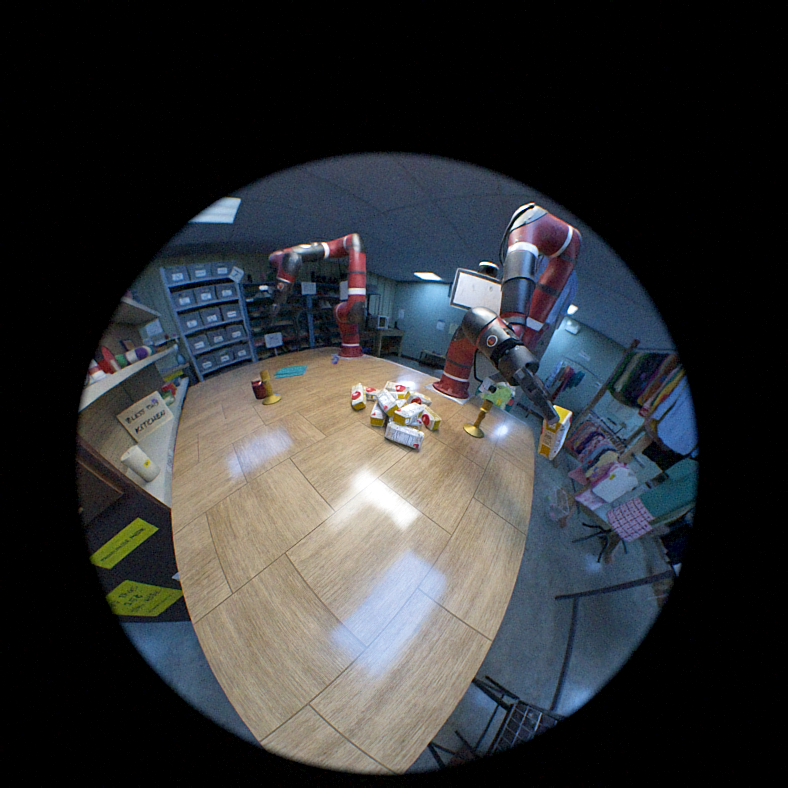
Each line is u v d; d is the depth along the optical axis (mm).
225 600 156
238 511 265
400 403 520
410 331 4247
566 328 1809
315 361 985
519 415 3050
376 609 198
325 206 593
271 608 171
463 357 606
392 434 438
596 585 759
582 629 541
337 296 2511
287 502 300
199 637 103
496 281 373
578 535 1152
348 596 207
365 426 499
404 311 3932
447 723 310
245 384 689
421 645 164
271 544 239
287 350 2547
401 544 275
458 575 241
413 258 1782
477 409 708
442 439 499
